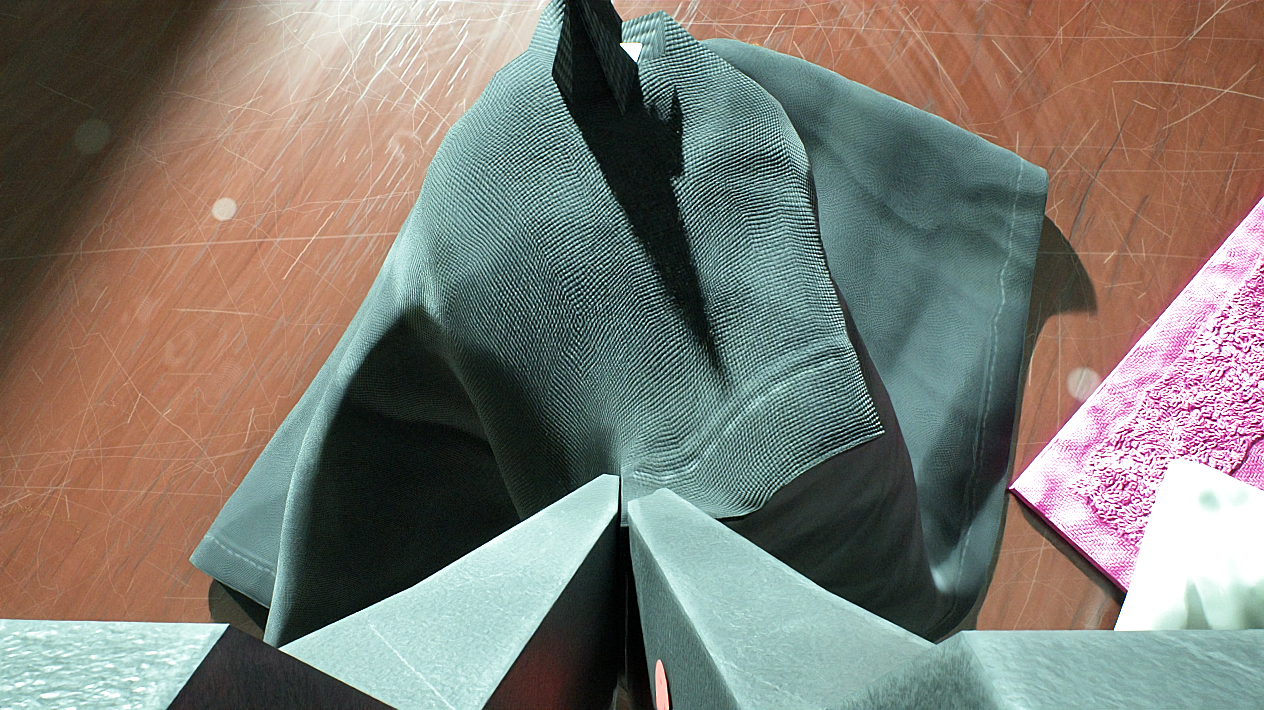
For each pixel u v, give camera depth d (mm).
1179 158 290
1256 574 253
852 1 306
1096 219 286
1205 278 277
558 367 98
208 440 284
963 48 301
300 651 51
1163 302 280
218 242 297
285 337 290
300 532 142
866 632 55
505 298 99
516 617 57
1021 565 266
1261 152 289
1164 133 291
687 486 91
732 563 67
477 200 101
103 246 299
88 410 287
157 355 290
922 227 284
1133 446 267
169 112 308
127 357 290
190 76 311
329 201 299
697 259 97
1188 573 251
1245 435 266
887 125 283
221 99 308
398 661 50
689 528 77
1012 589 264
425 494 139
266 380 287
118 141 307
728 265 95
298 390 286
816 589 62
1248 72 295
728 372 93
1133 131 292
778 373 91
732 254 96
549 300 98
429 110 304
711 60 105
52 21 318
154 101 309
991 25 302
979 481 270
